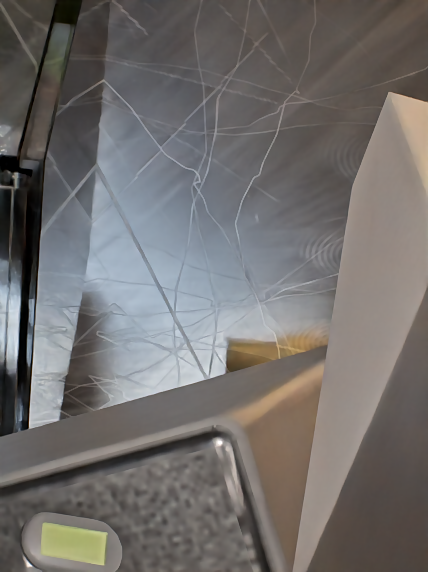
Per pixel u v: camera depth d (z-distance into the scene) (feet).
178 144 0.814
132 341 0.899
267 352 0.899
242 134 0.808
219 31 0.772
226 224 0.844
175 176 0.827
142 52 0.781
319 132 0.805
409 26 0.764
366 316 0.208
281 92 0.791
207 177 0.826
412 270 0.181
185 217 0.843
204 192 0.832
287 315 0.881
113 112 0.804
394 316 0.183
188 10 0.765
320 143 0.809
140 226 0.848
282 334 0.890
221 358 0.904
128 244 0.856
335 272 0.861
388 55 0.775
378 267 0.212
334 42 0.772
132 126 0.809
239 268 0.862
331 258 0.855
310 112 0.798
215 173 0.824
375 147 0.270
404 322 0.174
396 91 0.787
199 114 0.802
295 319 0.883
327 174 0.821
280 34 0.771
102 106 0.802
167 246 0.856
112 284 0.874
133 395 0.925
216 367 0.908
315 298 0.873
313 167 0.818
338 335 0.232
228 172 0.823
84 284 0.875
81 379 0.920
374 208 0.241
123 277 0.871
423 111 0.266
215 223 0.844
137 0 0.764
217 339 0.895
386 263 0.206
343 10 0.761
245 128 0.806
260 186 0.828
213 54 0.780
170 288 0.874
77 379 0.920
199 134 0.810
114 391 0.924
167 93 0.795
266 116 0.801
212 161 0.820
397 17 0.762
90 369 0.915
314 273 0.862
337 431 0.199
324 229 0.843
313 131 0.805
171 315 0.886
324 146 0.810
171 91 0.794
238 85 0.790
